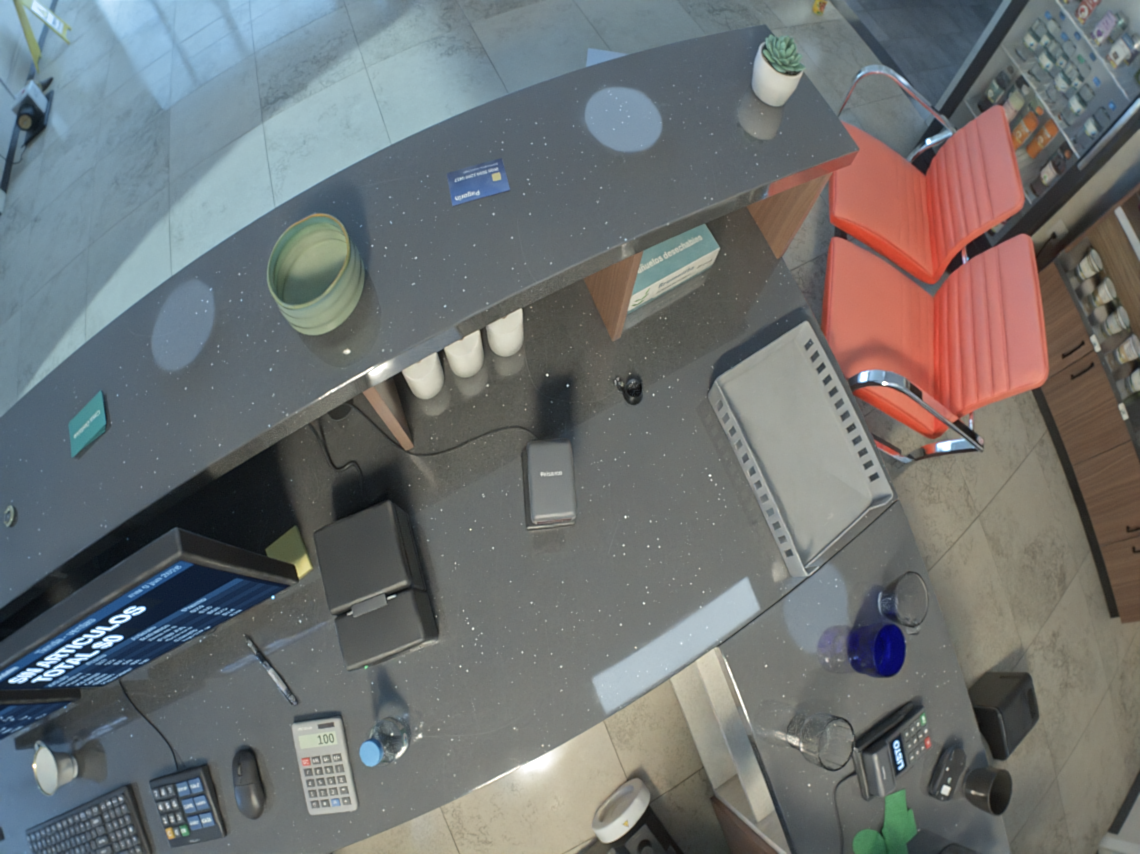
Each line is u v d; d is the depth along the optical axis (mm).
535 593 865
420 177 699
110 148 2203
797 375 971
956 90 1578
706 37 799
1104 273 1439
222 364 623
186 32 2458
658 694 1556
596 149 715
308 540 880
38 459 581
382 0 2424
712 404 948
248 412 605
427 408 948
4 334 1890
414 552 847
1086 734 1416
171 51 2412
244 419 603
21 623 799
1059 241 1721
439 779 780
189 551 495
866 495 908
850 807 756
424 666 830
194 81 2307
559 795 1471
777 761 786
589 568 877
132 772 742
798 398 958
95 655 568
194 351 628
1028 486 1736
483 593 864
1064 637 1547
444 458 924
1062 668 1511
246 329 636
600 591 867
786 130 742
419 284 652
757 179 710
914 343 1387
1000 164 1169
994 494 1727
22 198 2153
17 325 1903
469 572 873
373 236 673
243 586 660
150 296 653
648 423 945
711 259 1001
